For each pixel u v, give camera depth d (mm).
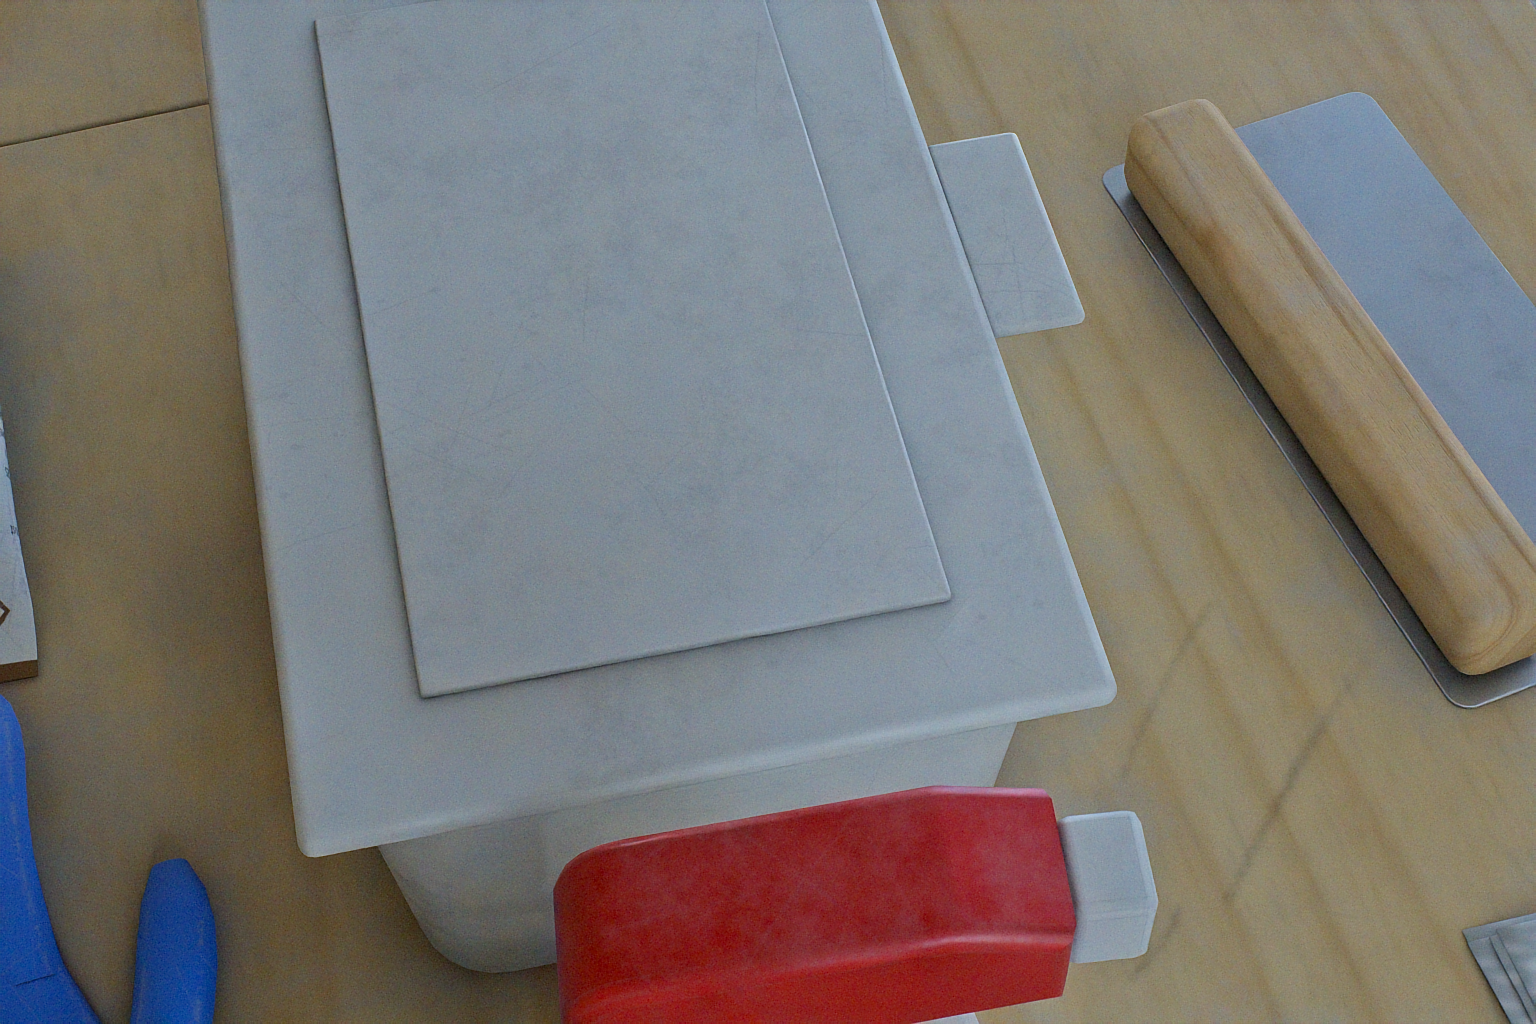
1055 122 747
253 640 641
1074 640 511
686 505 529
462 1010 581
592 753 496
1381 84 755
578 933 338
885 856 334
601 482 533
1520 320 698
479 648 508
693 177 584
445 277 567
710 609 513
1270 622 642
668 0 620
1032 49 765
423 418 543
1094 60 762
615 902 337
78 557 657
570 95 601
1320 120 745
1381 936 589
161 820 611
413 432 541
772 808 534
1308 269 672
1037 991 340
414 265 569
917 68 761
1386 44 765
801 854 337
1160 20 772
